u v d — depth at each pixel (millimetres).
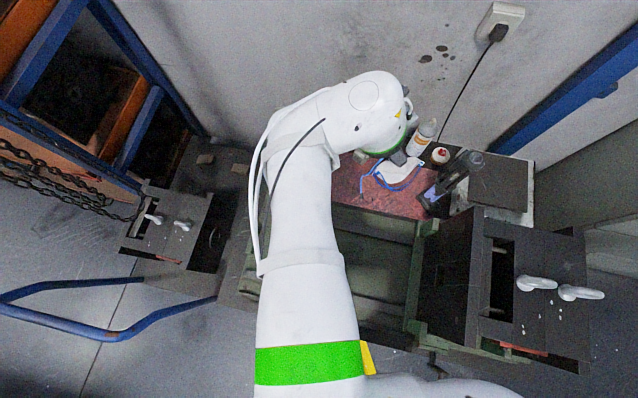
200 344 1513
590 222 1066
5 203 1755
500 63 899
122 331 691
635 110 950
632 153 966
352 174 1045
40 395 1444
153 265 1303
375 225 976
